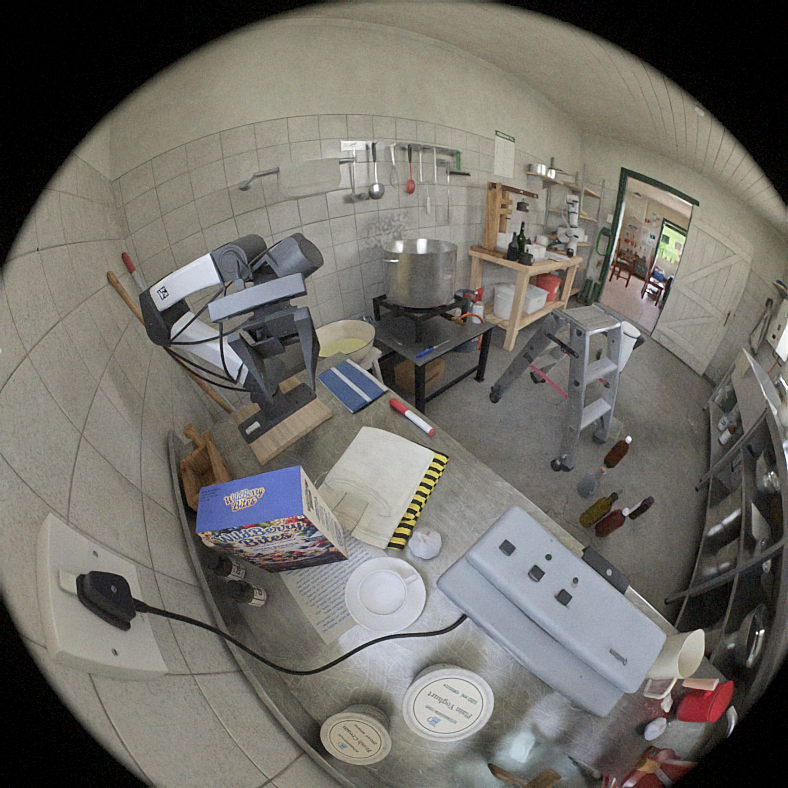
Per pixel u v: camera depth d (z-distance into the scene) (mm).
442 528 434
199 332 398
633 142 904
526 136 1189
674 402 1739
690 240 1296
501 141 1149
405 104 692
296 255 299
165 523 319
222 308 248
